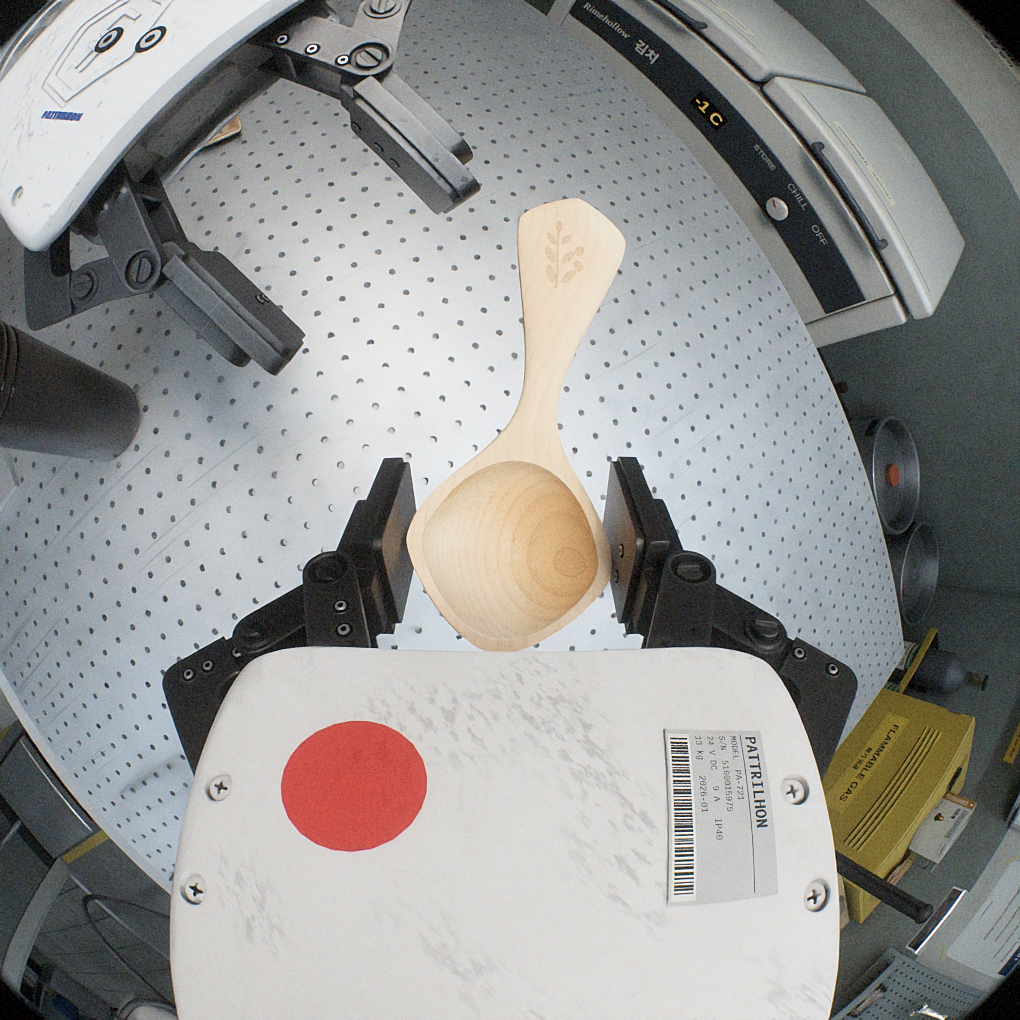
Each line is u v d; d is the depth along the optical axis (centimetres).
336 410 37.8
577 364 43.0
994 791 53.3
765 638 8.7
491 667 7.2
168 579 34.3
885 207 43.3
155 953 89.3
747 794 5.0
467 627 12.5
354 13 34.2
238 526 35.9
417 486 39.7
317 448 37.5
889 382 119.5
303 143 35.4
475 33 38.7
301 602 10.0
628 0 42.3
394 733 6.1
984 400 84.1
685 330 46.0
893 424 123.2
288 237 35.8
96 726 31.5
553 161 41.9
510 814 5.0
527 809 5.1
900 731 77.6
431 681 7.0
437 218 39.2
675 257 45.7
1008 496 87.4
